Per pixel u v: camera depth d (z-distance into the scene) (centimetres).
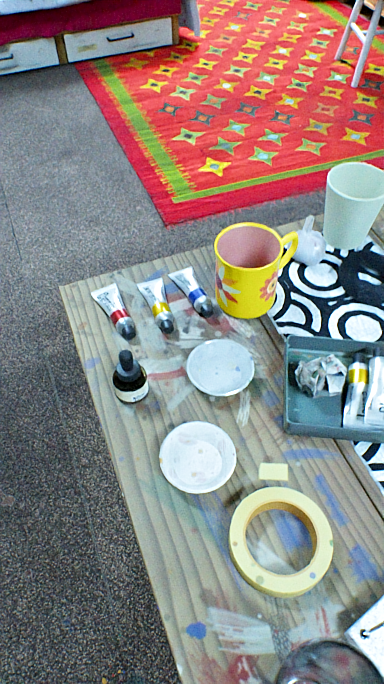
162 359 66.1
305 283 74.0
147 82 266.7
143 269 76.2
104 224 197.6
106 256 186.6
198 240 191.5
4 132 238.9
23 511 129.3
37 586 118.6
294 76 269.4
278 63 278.6
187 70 274.6
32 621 114.2
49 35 263.1
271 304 69.7
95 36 273.8
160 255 186.7
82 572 120.3
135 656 109.9
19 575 120.1
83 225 197.4
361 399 60.3
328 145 229.1
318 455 57.7
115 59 283.3
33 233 194.8
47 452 139.2
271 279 64.9
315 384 58.0
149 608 115.5
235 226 66.7
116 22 269.9
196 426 57.7
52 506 130.1
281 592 46.9
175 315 70.6
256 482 55.8
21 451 139.5
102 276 75.4
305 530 52.6
